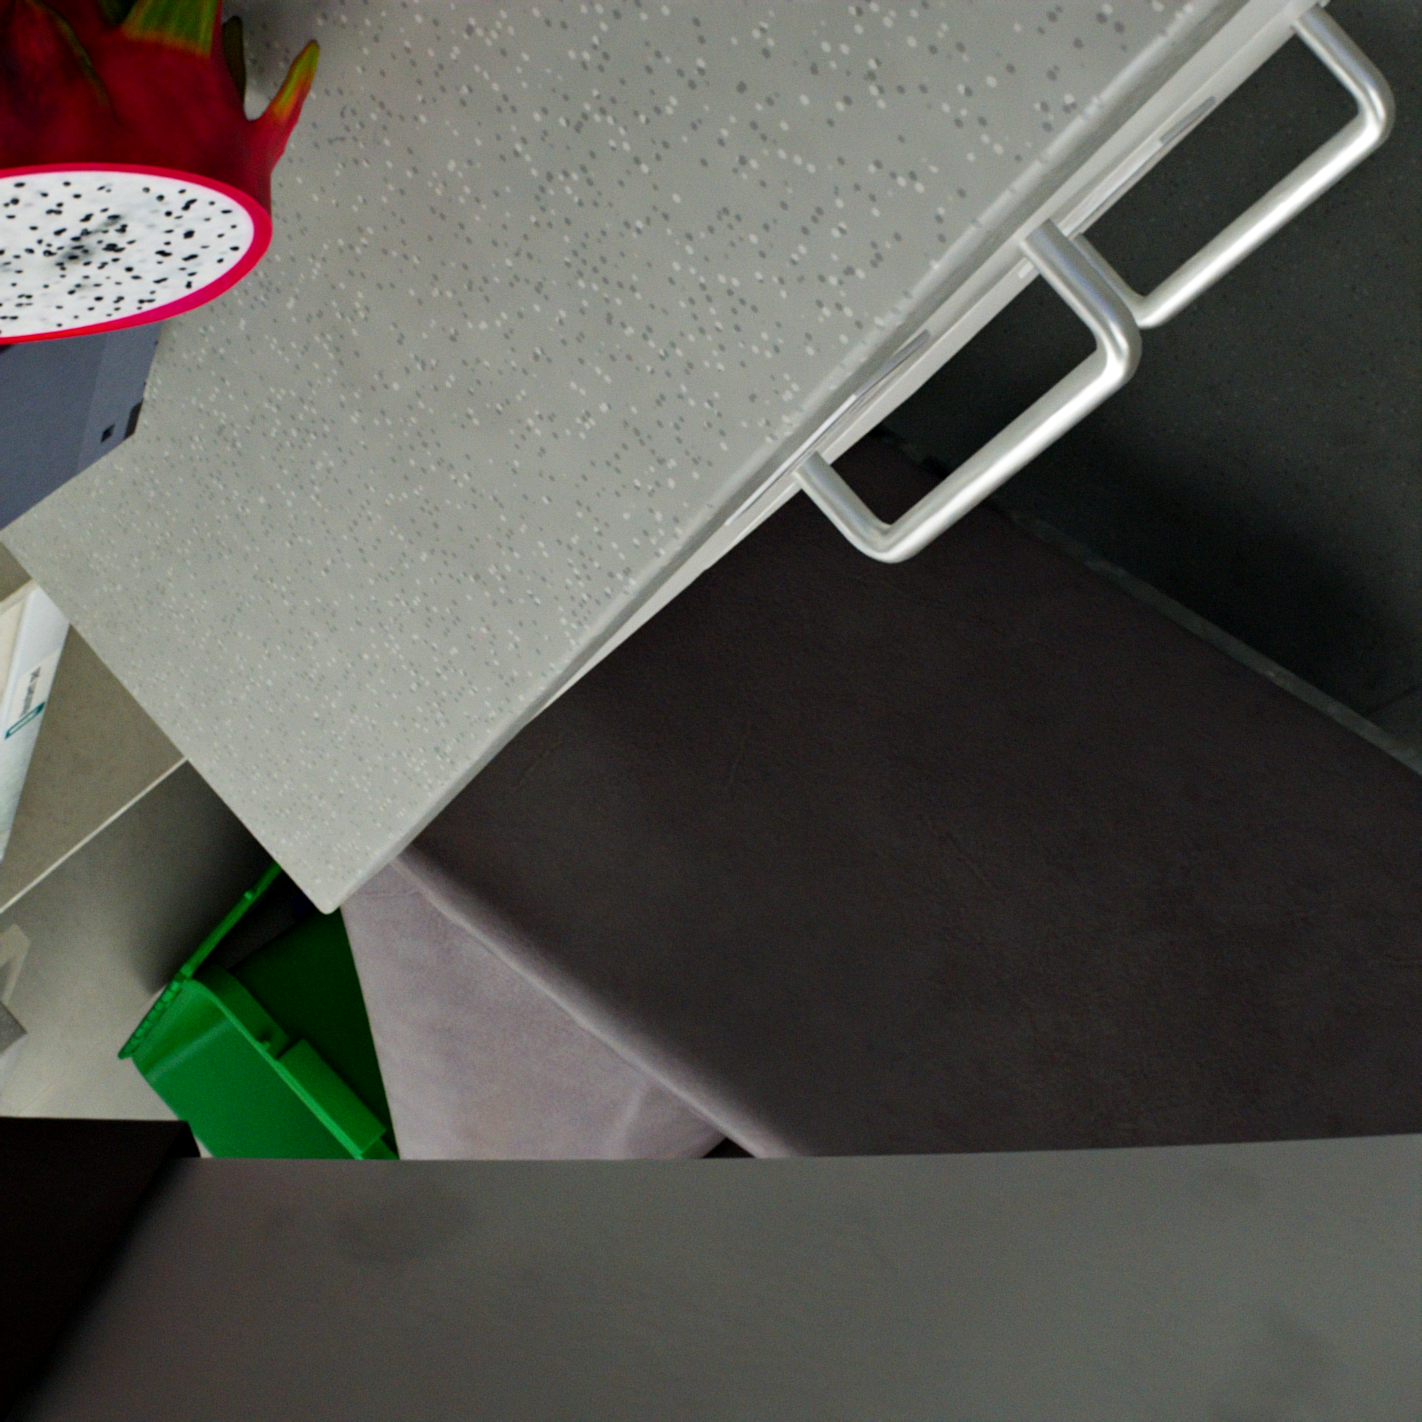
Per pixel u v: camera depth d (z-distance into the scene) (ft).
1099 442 5.628
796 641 4.270
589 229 1.287
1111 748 4.122
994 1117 3.649
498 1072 4.737
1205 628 4.381
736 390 1.289
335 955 7.517
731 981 3.813
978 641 4.280
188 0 1.189
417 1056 4.774
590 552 1.525
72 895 9.251
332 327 1.576
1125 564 5.858
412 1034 4.702
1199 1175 0.193
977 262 1.190
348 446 1.676
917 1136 3.631
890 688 4.202
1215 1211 0.184
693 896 3.918
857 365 1.206
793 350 1.228
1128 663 4.255
